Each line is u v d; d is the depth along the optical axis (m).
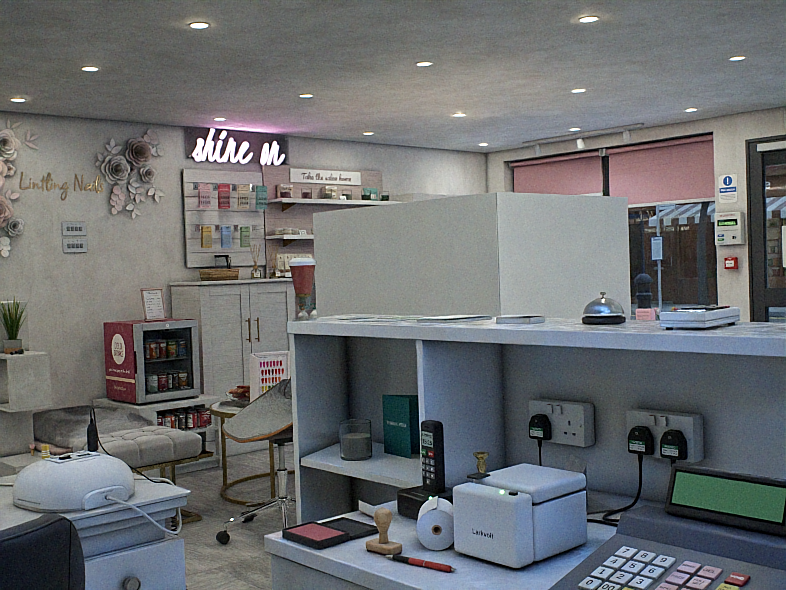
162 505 2.015
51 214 5.869
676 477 1.355
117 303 6.169
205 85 5.119
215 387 6.216
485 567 1.466
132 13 3.673
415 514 1.749
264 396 4.655
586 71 5.109
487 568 1.461
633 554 1.290
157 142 6.354
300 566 1.629
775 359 1.639
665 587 1.190
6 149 5.617
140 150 6.212
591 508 1.777
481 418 2.066
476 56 4.646
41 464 1.975
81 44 4.129
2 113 5.665
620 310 1.782
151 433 4.650
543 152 8.165
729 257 6.877
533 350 2.046
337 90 5.396
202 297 6.142
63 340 5.918
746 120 6.769
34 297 5.794
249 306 6.392
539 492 1.468
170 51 4.316
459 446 2.017
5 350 5.005
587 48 4.558
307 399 2.332
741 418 1.691
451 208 4.937
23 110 5.672
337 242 5.705
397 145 7.899
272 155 6.984
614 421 1.897
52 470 1.936
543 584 1.379
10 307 5.112
